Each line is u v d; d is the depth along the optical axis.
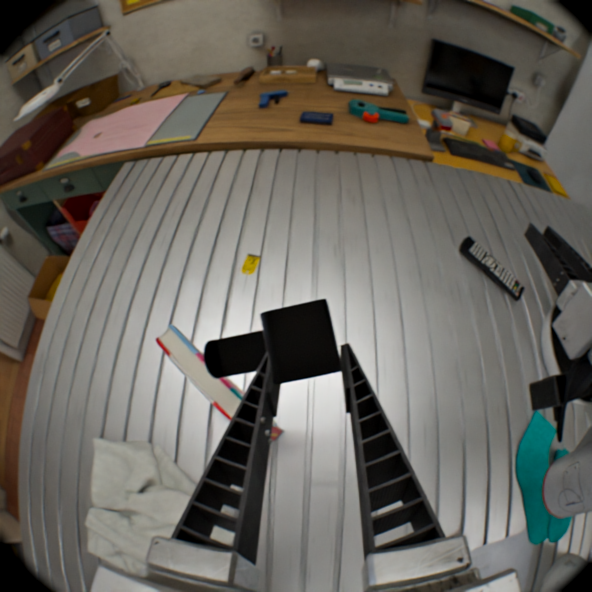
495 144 1.112
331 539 0.349
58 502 0.326
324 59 1.172
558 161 1.272
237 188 0.704
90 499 0.345
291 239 0.637
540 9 0.541
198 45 1.072
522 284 0.578
